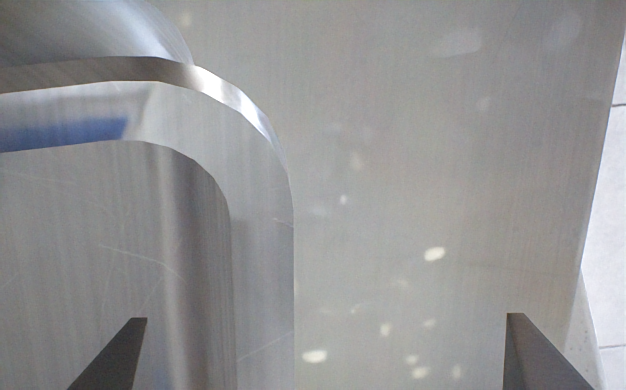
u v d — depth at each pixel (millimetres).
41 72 246
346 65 303
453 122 316
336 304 345
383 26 298
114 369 143
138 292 332
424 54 304
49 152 304
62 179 309
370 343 355
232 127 255
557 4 300
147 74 247
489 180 327
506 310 354
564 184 331
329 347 354
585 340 407
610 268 1845
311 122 311
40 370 343
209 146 257
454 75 308
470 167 324
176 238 321
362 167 320
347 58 302
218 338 309
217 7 290
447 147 320
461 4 297
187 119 253
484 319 355
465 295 349
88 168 308
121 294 331
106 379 141
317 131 313
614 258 1835
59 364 342
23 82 245
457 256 341
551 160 326
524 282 349
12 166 305
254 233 271
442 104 312
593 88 315
